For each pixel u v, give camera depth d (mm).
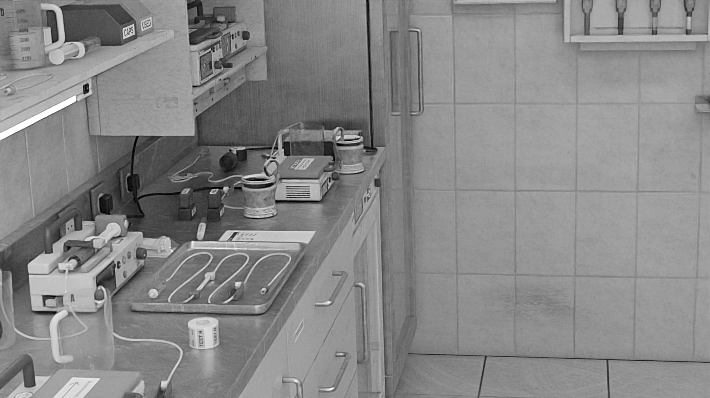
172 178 3534
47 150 2901
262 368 2367
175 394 2126
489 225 4525
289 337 2587
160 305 2503
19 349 2344
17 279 2670
